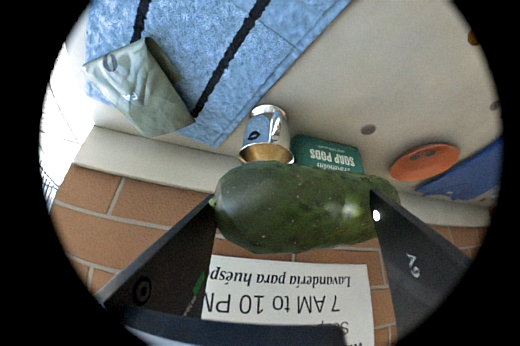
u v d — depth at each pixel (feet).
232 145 1.230
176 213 1.072
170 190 1.127
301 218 0.288
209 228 0.323
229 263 1.016
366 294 1.150
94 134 1.079
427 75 0.768
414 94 0.854
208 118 1.022
